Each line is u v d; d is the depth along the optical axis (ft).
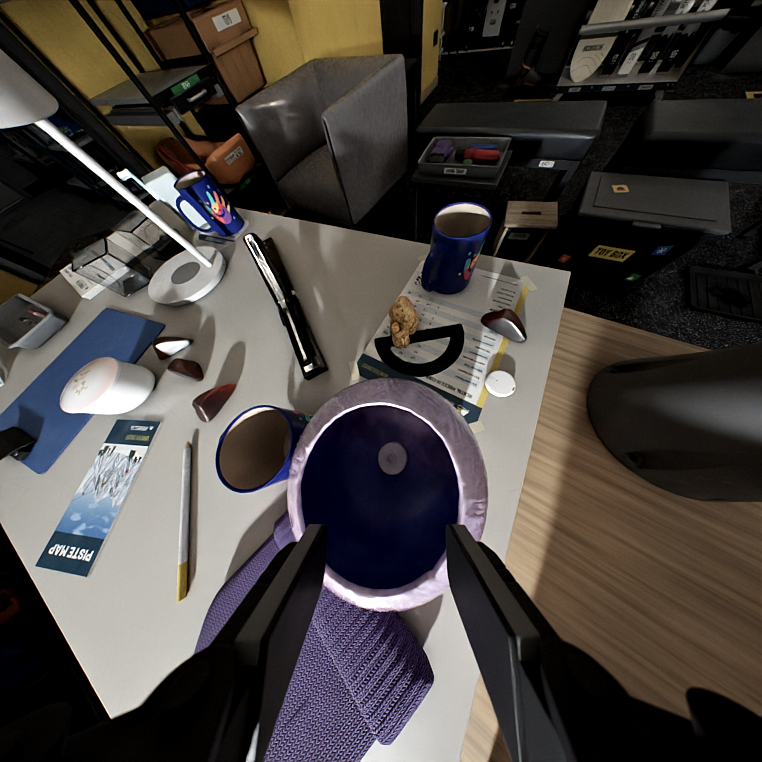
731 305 3.141
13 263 3.614
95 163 0.860
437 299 1.060
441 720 0.528
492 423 0.790
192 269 1.382
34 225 8.360
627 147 3.020
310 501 0.564
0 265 3.523
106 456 0.959
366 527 0.636
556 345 1.236
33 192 9.676
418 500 0.689
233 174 4.140
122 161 4.313
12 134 7.460
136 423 1.009
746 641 0.720
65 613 0.740
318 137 3.833
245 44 3.698
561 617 0.802
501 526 0.664
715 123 2.484
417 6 5.847
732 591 0.768
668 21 4.622
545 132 2.997
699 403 0.714
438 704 0.539
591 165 4.951
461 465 0.368
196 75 3.285
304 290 1.226
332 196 3.493
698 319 3.160
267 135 3.389
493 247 4.249
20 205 9.549
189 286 1.314
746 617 0.740
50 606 0.755
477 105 3.563
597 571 0.838
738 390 0.639
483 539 0.658
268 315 1.186
